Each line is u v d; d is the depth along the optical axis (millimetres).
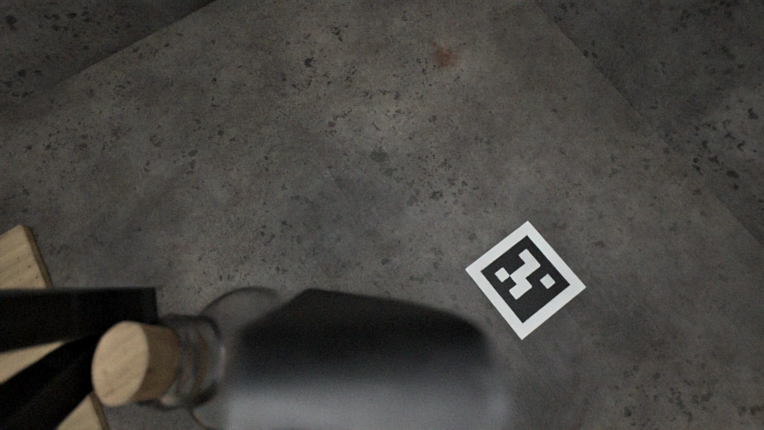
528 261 342
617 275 336
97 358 82
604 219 349
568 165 364
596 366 318
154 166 380
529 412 312
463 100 385
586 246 344
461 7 414
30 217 371
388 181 366
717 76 296
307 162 375
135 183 376
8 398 72
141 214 367
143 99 399
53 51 379
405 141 376
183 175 376
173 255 356
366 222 357
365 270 346
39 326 73
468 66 395
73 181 379
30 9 339
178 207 368
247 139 383
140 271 353
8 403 71
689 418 306
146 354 77
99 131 392
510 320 330
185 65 408
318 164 374
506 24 406
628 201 353
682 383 313
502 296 335
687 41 301
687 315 326
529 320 329
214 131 387
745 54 272
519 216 353
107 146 387
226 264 352
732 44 276
